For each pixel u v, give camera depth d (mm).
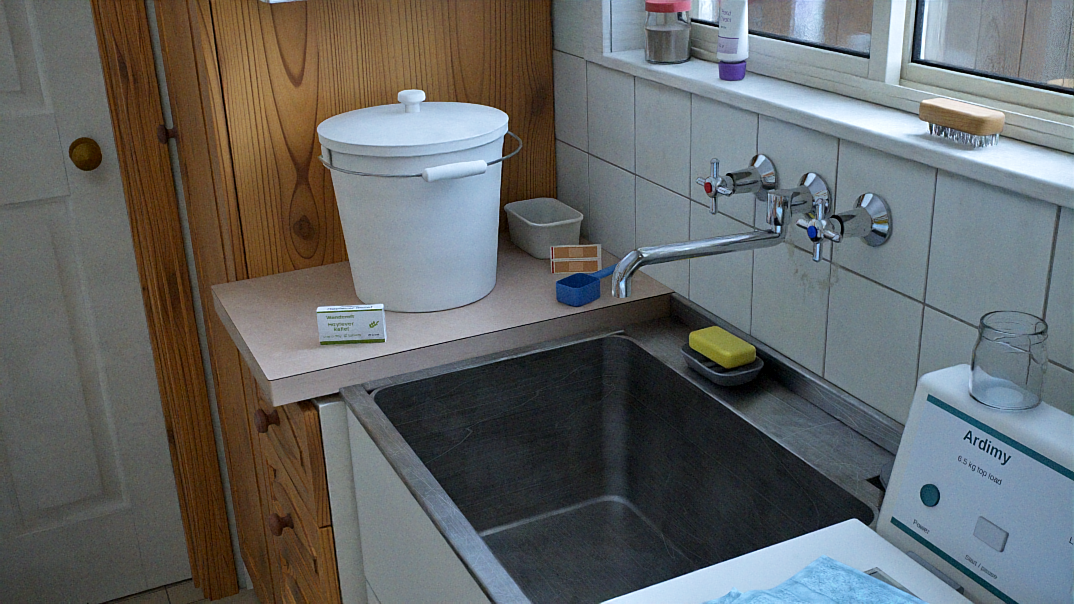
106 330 2304
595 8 1707
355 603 1602
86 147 2123
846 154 1270
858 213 1227
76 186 2190
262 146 1725
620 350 1608
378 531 1450
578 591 1475
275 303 1679
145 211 2163
